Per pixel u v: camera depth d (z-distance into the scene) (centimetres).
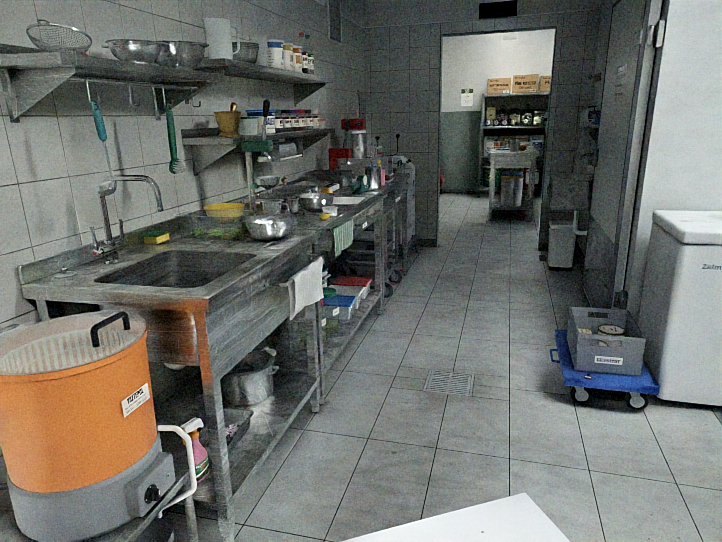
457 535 76.5
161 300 154.9
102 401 129.5
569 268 473.3
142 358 140.7
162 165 232.8
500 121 877.7
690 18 261.4
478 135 917.4
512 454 223.4
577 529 183.6
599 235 359.1
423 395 271.3
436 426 244.3
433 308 391.9
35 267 170.3
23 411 123.8
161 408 231.6
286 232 218.1
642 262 298.1
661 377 253.2
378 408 260.4
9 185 163.3
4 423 126.8
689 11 260.7
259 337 190.3
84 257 189.4
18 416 124.5
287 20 352.1
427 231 570.4
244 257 200.2
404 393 273.7
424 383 283.3
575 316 291.4
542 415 251.3
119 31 204.5
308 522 189.2
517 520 79.0
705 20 260.1
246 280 172.3
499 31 499.8
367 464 219.1
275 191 322.6
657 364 257.9
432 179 553.2
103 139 164.9
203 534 185.4
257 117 267.0
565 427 241.5
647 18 273.1
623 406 257.6
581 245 498.3
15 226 165.7
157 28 225.7
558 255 472.1
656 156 281.5
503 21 495.1
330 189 315.7
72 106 184.5
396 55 528.0
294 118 321.4
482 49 878.1
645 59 278.3
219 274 204.8
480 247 565.8
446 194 940.7
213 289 157.4
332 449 229.5
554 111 505.1
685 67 267.4
